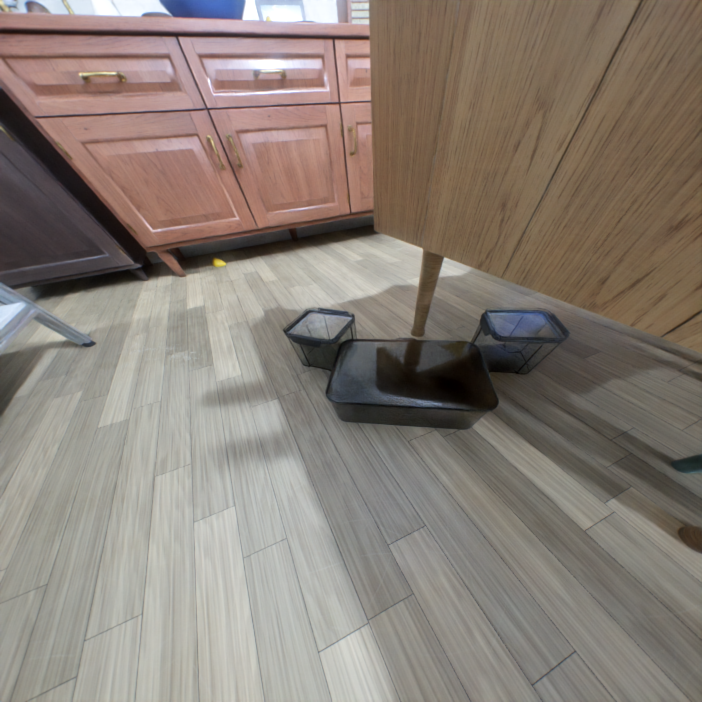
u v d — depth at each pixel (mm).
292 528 401
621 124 170
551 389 577
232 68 803
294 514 416
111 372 736
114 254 1115
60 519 435
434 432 514
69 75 705
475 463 460
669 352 641
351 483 448
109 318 997
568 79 182
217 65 789
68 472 502
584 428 498
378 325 827
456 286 1001
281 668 293
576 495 409
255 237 1606
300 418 564
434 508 409
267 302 1009
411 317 850
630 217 188
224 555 380
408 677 282
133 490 465
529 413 532
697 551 343
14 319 632
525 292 927
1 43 635
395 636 306
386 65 305
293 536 393
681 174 159
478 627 307
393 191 404
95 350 830
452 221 332
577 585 329
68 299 1172
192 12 758
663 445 461
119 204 950
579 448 468
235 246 1602
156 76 760
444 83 257
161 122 834
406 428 525
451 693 272
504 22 196
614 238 201
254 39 775
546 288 267
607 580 331
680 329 194
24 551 402
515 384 596
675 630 295
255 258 1440
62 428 589
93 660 308
